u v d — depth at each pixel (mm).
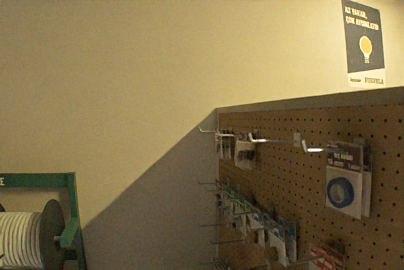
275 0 1264
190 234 1182
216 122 1182
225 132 901
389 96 347
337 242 419
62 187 1008
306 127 522
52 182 965
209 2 1161
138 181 1103
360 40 1457
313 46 1344
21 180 925
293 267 551
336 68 1399
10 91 927
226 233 1000
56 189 1000
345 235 404
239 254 869
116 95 1062
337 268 395
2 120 922
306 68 1333
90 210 1046
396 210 309
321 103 508
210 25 1167
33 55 949
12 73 926
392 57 1564
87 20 1008
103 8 1025
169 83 1125
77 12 993
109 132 1060
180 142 1150
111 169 1068
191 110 1159
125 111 1076
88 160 1038
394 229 309
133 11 1063
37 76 959
